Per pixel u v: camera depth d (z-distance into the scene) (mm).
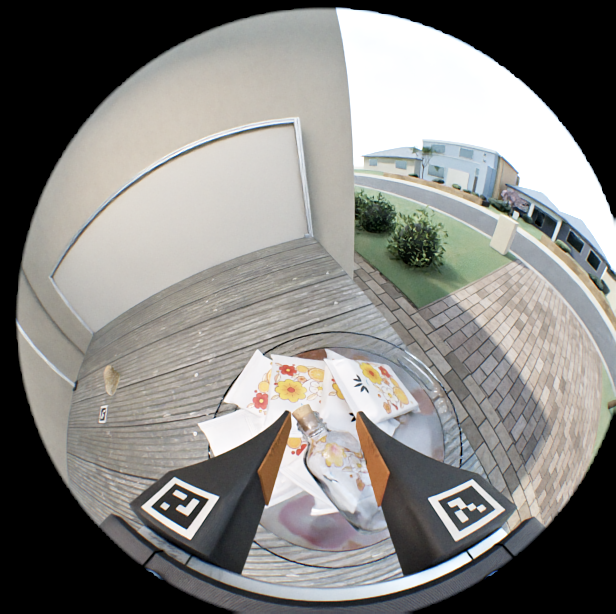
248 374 268
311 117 442
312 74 265
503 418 703
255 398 241
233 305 512
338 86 332
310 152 568
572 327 880
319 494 140
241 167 482
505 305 1395
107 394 280
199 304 537
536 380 761
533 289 1533
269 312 476
